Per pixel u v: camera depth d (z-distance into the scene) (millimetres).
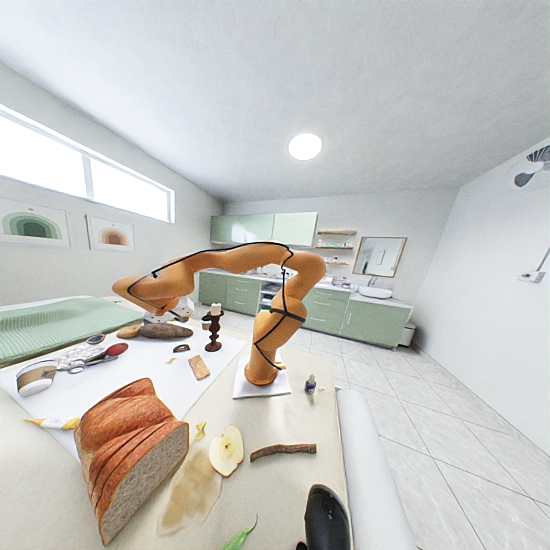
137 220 1510
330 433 348
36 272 1031
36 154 990
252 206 2452
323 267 378
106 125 1158
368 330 1637
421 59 657
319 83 775
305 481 268
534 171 825
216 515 225
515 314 932
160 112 1012
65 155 1093
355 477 323
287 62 704
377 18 560
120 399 289
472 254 1283
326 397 441
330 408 409
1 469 252
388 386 1120
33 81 883
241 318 2151
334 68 712
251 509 233
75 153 1132
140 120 1088
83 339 632
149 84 847
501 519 543
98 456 215
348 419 440
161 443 233
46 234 1031
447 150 1125
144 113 1029
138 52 713
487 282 1124
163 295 304
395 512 273
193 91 864
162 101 937
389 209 1810
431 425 858
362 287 1918
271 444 317
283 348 672
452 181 1490
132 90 886
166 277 298
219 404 393
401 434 798
